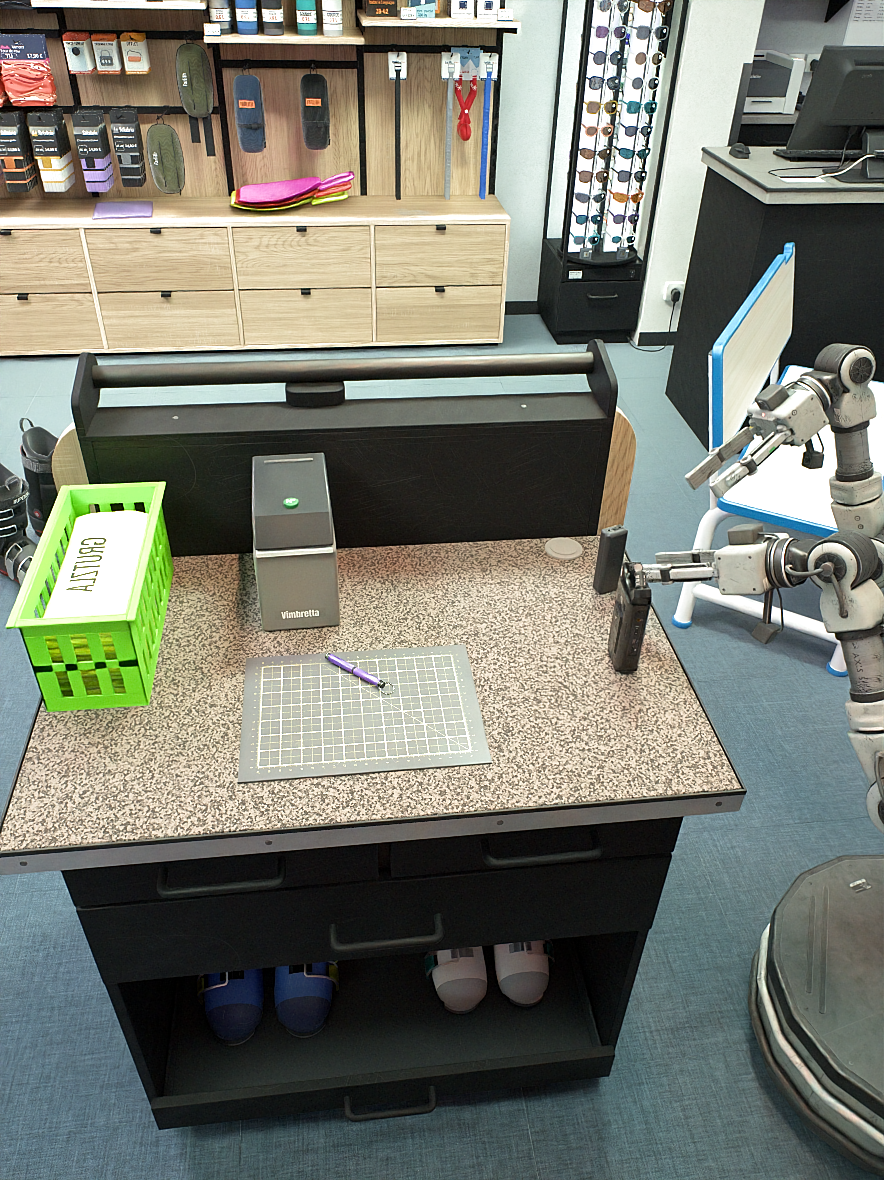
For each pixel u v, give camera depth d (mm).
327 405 1379
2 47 3510
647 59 3754
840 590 1082
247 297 4075
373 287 4112
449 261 4089
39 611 1132
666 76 3889
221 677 1205
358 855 1124
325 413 1360
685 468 3489
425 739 1121
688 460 3540
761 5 3627
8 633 2624
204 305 4073
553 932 1284
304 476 1265
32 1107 1606
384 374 1387
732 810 1092
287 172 4159
